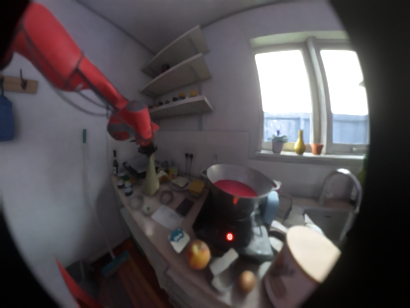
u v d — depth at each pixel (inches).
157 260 9.58
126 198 16.20
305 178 9.22
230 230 8.01
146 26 24.00
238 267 4.61
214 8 17.00
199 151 28.36
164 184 24.28
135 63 31.67
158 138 41.36
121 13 16.53
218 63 23.24
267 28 12.04
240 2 12.73
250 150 19.09
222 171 18.62
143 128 11.41
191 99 18.88
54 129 10.96
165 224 11.59
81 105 17.02
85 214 15.94
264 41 14.57
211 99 25.64
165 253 7.15
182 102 20.43
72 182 14.47
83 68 4.46
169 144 36.81
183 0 15.69
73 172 15.09
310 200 7.12
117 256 18.38
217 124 24.81
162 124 39.83
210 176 16.58
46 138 9.19
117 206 26.49
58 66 2.57
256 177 12.92
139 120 10.19
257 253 4.33
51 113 10.02
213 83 24.88
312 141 10.03
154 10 18.38
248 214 8.67
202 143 27.67
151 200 17.12
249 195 11.33
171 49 24.70
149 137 13.81
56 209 9.08
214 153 25.23
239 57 19.00
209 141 26.20
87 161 19.07
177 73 24.07
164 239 9.04
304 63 9.31
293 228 3.00
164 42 33.06
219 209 11.64
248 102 19.00
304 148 9.72
